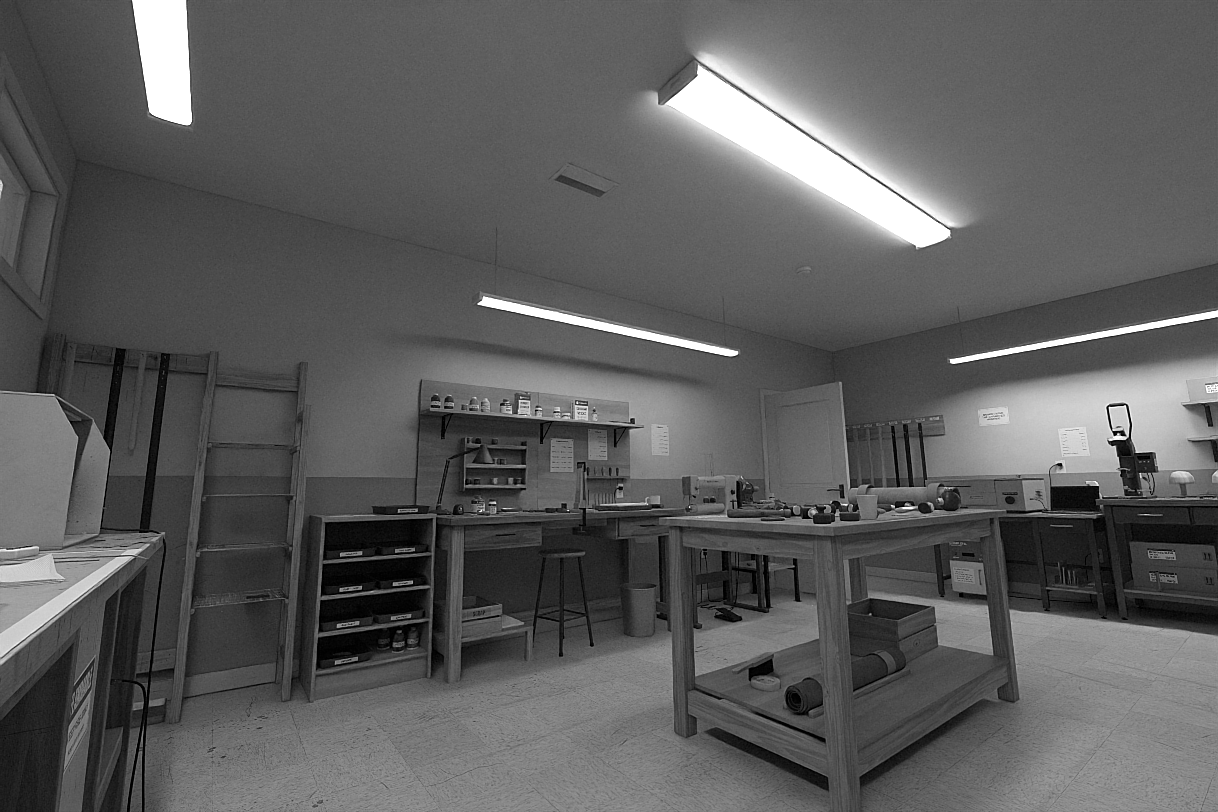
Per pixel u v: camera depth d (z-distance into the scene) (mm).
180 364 2809
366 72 2176
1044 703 2465
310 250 3305
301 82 2222
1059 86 2279
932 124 2526
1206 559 3751
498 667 3112
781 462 5565
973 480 4752
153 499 2697
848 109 2424
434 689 2770
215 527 2834
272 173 2857
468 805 1735
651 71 2194
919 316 5410
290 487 3022
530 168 2853
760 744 1921
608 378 4571
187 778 1896
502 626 3227
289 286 3208
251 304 3076
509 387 3997
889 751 1827
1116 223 3493
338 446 3248
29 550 1064
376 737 2225
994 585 2591
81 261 2654
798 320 5505
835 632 1717
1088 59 2131
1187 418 4200
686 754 2060
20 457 1181
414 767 1979
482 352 3906
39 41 1979
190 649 2700
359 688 2749
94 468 1608
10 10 1790
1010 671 2506
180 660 2403
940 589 4907
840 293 4747
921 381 5884
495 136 2589
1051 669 2918
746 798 1757
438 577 3494
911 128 2555
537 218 3381
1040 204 3254
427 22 1946
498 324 4016
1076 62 2147
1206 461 4094
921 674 2328
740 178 2966
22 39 1910
